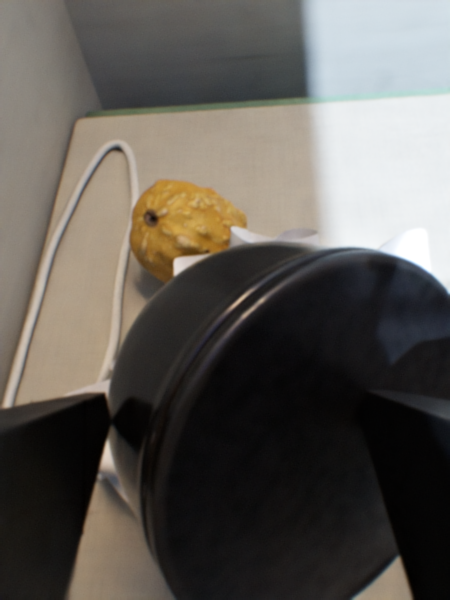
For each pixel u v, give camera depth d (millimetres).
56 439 94
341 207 363
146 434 112
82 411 110
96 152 406
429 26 446
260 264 125
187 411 105
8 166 335
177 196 285
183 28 452
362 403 132
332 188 373
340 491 136
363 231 350
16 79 349
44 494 88
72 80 449
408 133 394
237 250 141
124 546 263
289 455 123
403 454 101
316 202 368
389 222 352
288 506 127
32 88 373
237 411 111
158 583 253
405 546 100
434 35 453
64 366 320
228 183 386
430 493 87
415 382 140
